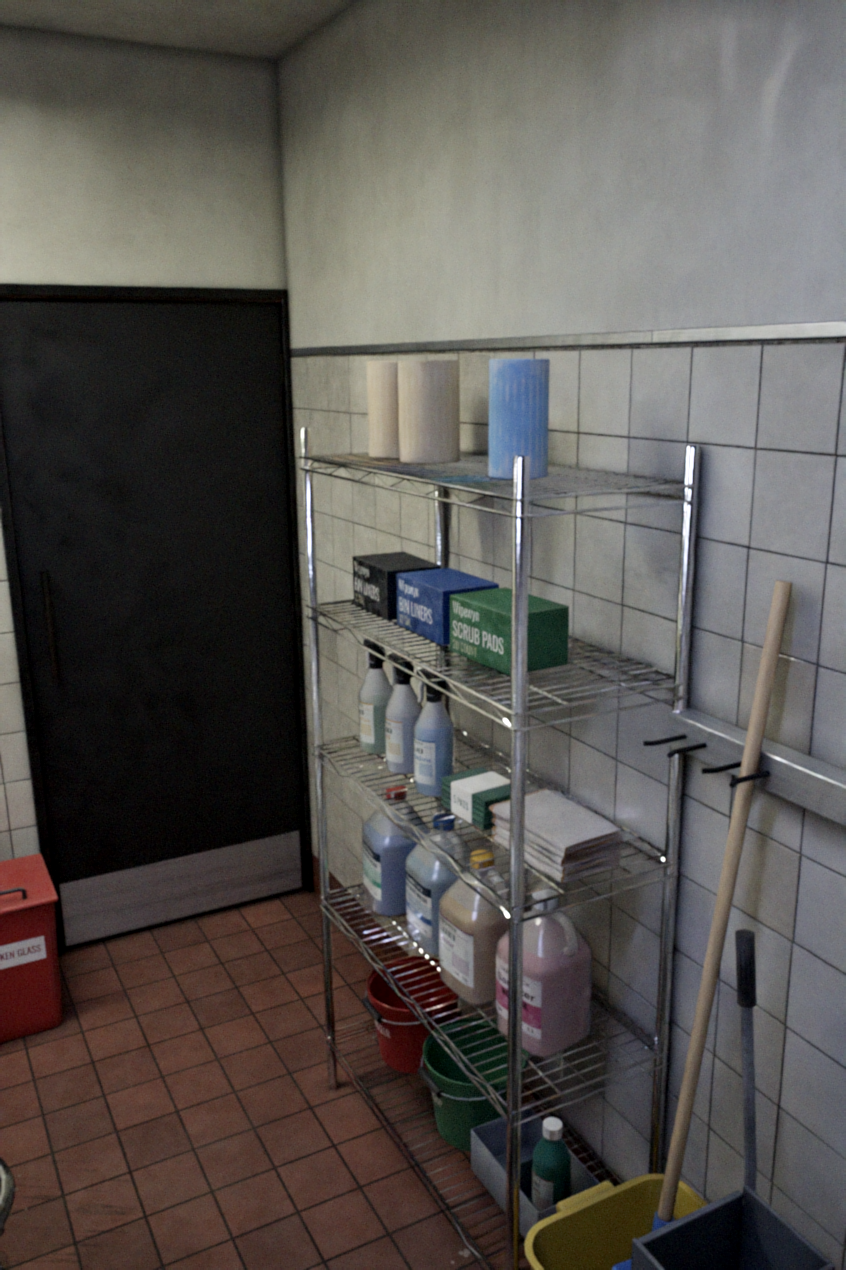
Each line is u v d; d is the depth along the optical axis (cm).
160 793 342.6
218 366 320.6
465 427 238.5
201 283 311.6
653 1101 202.9
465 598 194.8
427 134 236.5
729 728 171.4
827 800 150.8
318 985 319.4
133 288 301.8
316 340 308.4
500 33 206.6
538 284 206.3
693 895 188.7
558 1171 204.1
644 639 191.5
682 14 163.2
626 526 191.9
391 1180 242.8
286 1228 229.7
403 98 244.0
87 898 338.7
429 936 231.2
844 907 157.7
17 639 308.4
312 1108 266.6
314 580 238.6
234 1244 225.7
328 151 284.1
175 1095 272.0
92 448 308.6
